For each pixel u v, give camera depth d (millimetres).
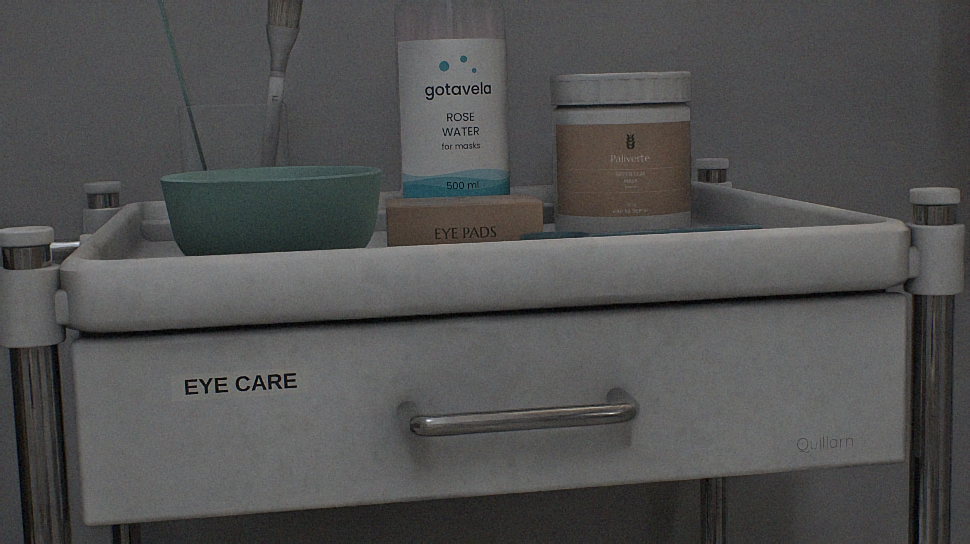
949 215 665
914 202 670
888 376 673
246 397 620
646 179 860
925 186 1091
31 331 595
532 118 1030
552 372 643
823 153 1073
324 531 1043
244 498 626
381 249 618
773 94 1060
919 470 685
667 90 859
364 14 999
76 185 980
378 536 1051
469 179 860
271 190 643
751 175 1065
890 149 1082
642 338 649
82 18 966
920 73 1078
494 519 1065
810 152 1071
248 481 625
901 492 1122
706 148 1056
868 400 673
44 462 607
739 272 645
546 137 1034
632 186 859
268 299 609
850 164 1078
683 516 1092
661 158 862
